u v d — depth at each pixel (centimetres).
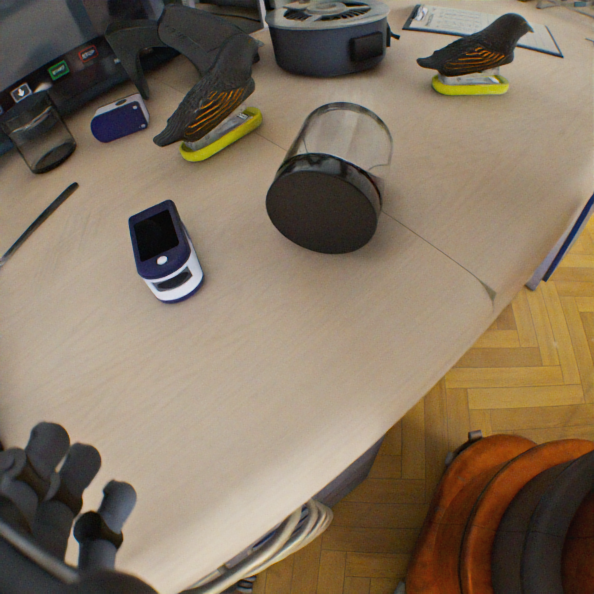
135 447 16.3
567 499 34.5
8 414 17.9
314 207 18.6
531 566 31.4
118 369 18.9
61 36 33.8
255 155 28.4
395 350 17.6
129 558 13.1
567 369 103.4
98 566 7.8
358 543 86.0
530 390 102.2
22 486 6.7
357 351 17.8
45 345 20.5
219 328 19.6
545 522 33.8
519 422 97.4
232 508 14.4
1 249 27.2
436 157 25.6
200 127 26.3
